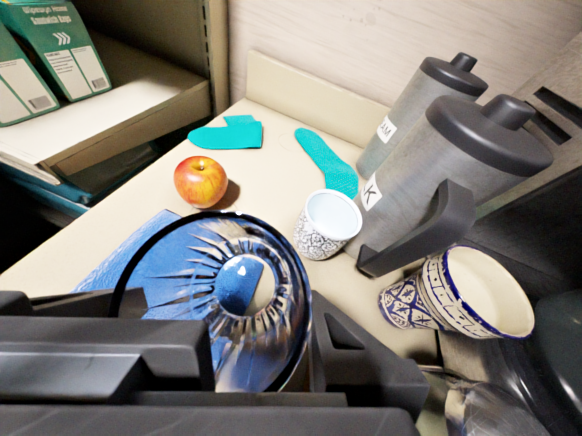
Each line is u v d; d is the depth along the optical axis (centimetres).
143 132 34.3
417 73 28.7
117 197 25.7
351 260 28.8
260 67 42.9
